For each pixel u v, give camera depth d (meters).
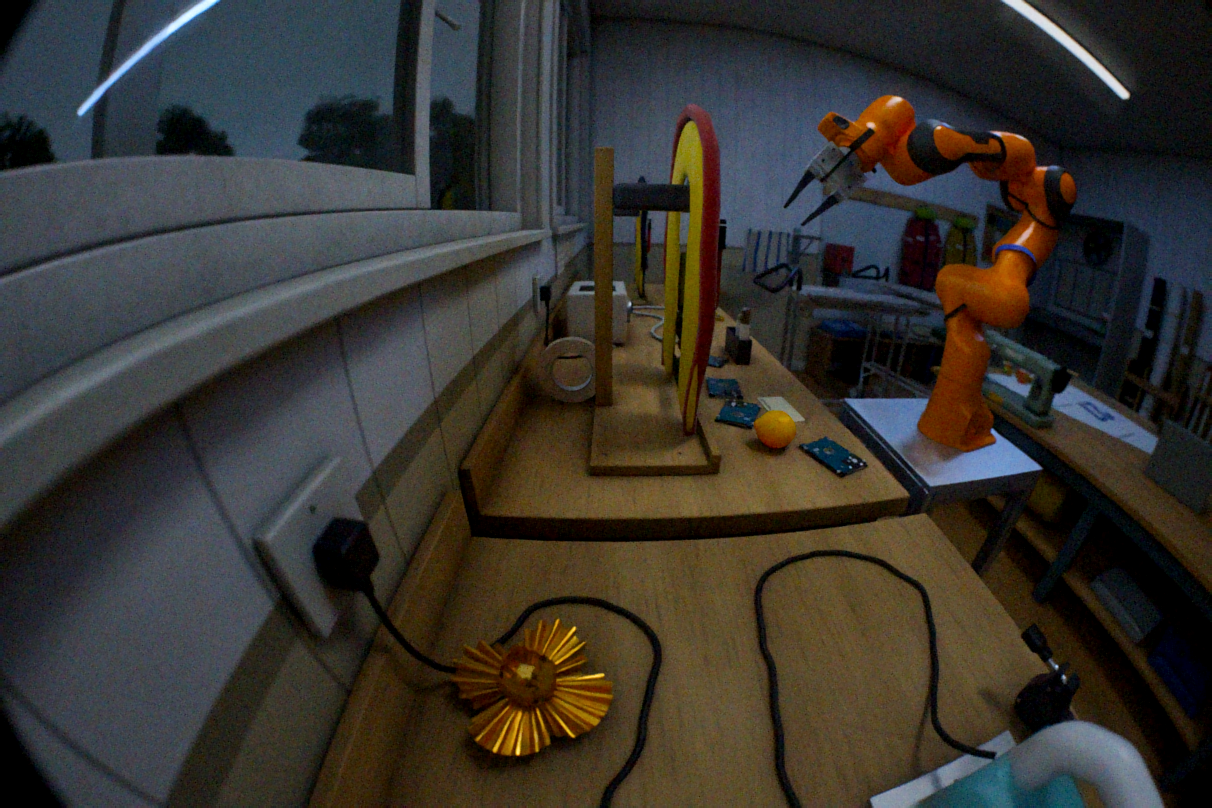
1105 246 2.201
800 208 2.967
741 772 0.206
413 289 0.346
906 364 3.173
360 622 0.229
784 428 0.606
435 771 0.195
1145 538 0.552
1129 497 0.664
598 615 0.355
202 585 0.106
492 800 0.182
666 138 2.761
